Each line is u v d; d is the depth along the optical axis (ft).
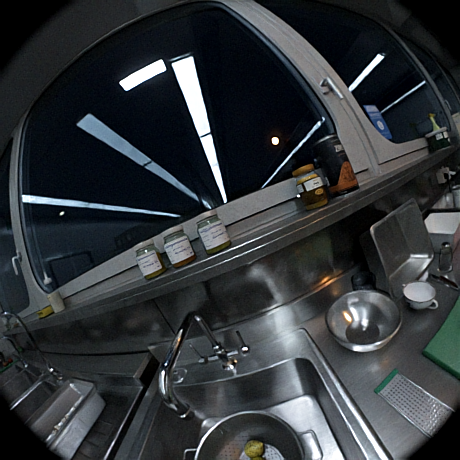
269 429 0.713
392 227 1.334
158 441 0.507
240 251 1.031
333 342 0.984
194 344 1.426
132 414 0.712
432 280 0.753
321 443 0.466
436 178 1.379
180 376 1.162
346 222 1.411
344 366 0.722
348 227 1.415
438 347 0.304
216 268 1.037
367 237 1.190
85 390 0.805
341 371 0.699
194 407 1.052
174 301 1.445
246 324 1.411
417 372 0.320
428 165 0.991
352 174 1.046
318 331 1.193
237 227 1.426
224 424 0.765
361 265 1.389
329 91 1.314
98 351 1.511
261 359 1.157
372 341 0.759
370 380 0.507
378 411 0.296
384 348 0.642
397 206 1.406
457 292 0.439
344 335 0.974
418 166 0.993
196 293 1.440
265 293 1.449
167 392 0.425
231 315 1.463
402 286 0.898
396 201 1.401
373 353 0.669
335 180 1.130
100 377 1.061
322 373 0.762
